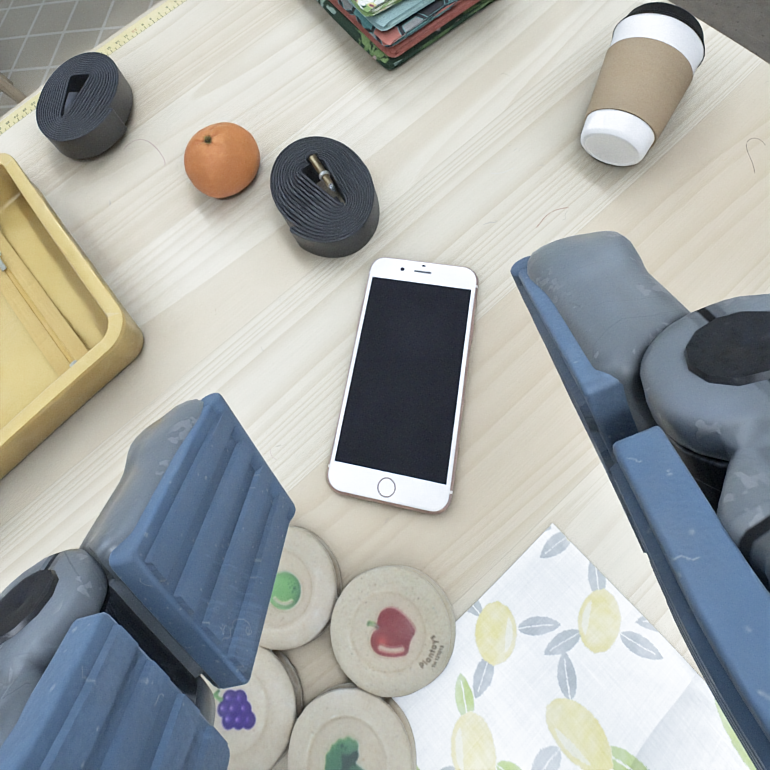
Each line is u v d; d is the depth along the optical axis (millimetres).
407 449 363
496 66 488
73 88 521
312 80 516
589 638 309
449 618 320
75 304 453
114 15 1819
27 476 404
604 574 323
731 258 387
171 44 565
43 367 435
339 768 287
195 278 450
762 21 1413
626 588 318
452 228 431
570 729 294
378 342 395
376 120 486
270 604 330
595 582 321
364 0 447
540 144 449
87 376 398
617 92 397
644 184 420
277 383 403
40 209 447
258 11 565
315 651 330
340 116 494
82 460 403
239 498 76
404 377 382
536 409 368
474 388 379
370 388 383
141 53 567
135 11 1809
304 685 323
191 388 412
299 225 422
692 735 287
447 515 351
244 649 64
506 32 502
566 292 59
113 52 575
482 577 333
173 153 507
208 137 442
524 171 441
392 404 376
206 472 71
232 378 410
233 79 532
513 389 375
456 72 493
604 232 68
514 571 331
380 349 393
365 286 417
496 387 377
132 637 57
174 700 53
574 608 317
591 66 472
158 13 588
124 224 483
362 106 494
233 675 62
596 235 68
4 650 50
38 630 50
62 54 1784
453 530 347
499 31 503
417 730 304
